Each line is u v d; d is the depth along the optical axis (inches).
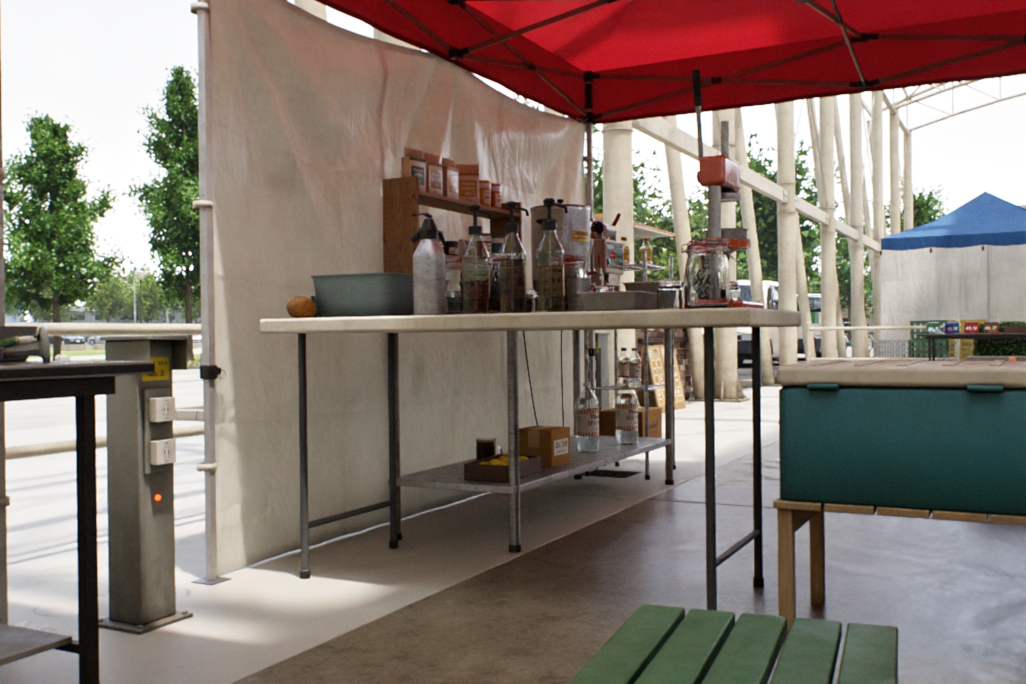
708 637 39.56
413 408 161.48
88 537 70.23
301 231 137.90
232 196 124.99
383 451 154.16
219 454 122.27
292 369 134.92
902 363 90.98
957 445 85.47
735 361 421.33
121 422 100.36
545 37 200.60
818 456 90.87
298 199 136.56
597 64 221.50
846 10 191.82
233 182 125.23
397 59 158.33
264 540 129.29
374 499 152.00
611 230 190.73
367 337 150.22
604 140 312.26
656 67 217.34
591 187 223.06
